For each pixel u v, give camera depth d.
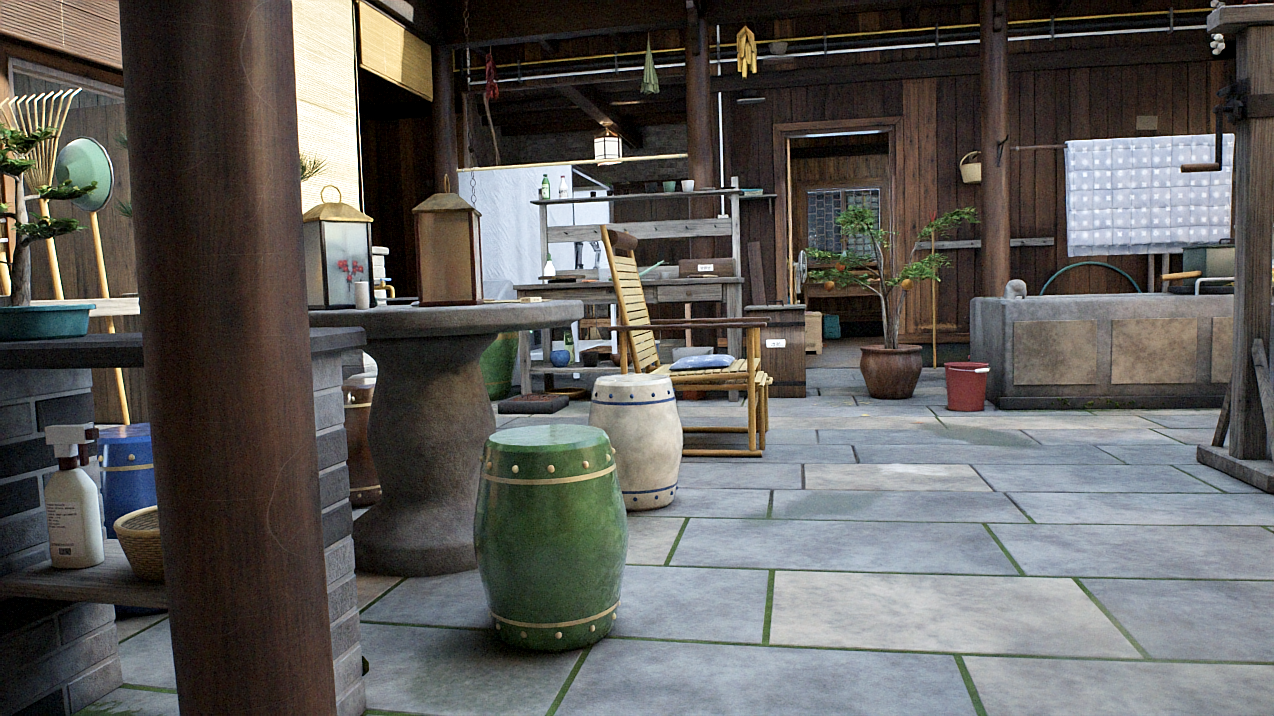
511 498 1.622
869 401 5.009
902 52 6.635
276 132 0.897
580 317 2.289
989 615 1.769
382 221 7.673
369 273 2.238
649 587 2.021
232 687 0.892
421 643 1.729
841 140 10.686
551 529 1.604
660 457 2.683
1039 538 2.275
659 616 1.839
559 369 5.402
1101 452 3.338
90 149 2.680
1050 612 1.768
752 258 7.000
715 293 5.121
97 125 4.887
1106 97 6.347
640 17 5.674
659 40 7.009
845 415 4.515
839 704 1.419
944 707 1.392
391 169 7.608
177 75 0.833
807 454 3.528
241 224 0.867
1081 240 5.267
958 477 3.018
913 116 6.654
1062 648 1.592
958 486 2.887
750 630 1.746
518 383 6.391
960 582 1.971
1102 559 2.083
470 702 1.469
